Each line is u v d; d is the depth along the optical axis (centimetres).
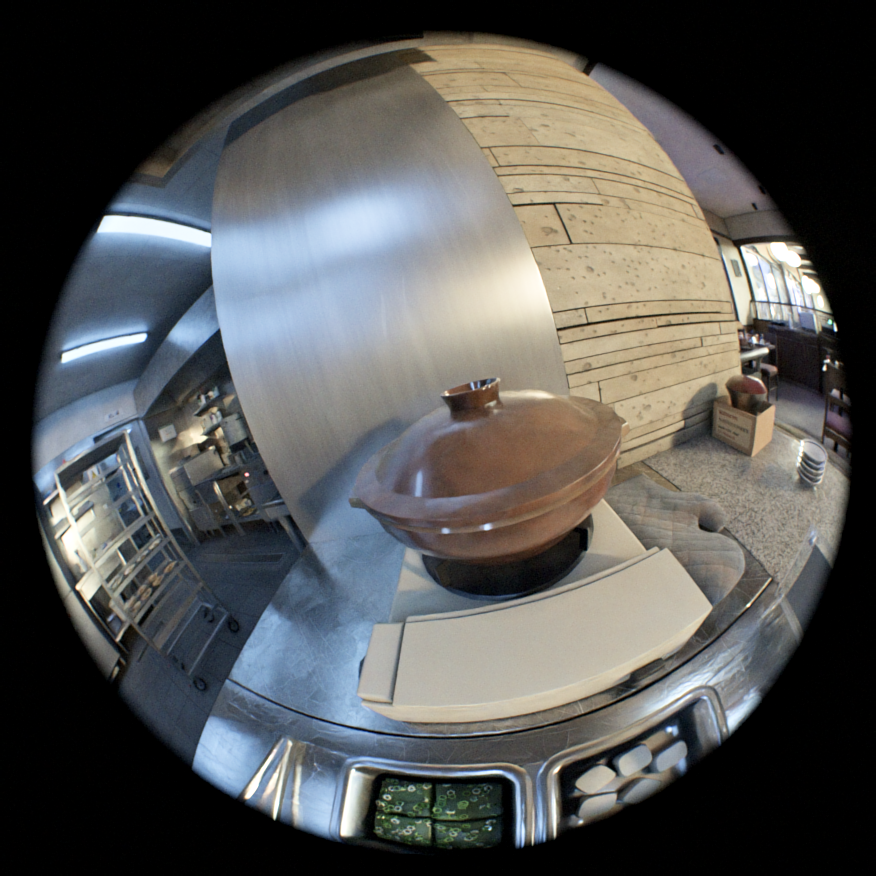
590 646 11.8
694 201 18.4
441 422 23.3
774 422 30.3
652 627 10.4
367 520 48.8
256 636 26.2
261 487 205.2
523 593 20.9
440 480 18.1
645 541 23.2
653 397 38.1
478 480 16.9
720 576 12.1
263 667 20.5
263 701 14.8
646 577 14.5
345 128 20.7
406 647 16.4
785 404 90.3
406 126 21.6
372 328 37.0
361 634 26.7
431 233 31.4
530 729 11.9
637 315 33.3
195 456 230.9
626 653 9.9
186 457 227.3
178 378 217.2
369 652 16.5
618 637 11.3
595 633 12.6
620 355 36.5
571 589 17.3
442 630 17.4
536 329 36.0
